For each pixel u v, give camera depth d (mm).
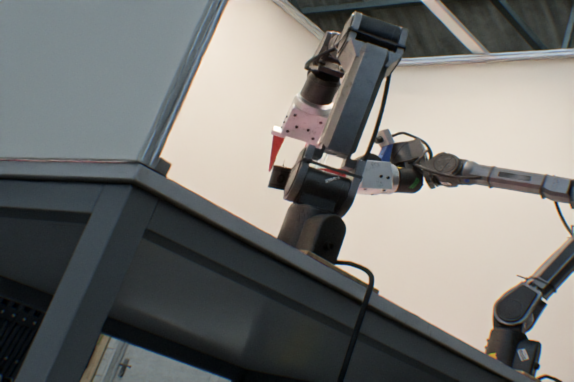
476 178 1860
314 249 1218
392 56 1364
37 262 1625
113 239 926
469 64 2682
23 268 1741
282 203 2662
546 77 2516
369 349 1597
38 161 1035
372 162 1873
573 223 2252
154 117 955
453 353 1409
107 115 1000
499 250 2321
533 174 1835
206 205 1008
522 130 2469
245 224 1054
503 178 1849
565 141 2382
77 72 1073
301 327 1558
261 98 2597
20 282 1954
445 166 1887
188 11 1020
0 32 1218
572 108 2422
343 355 1750
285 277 1121
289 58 2687
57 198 998
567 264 1730
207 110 2441
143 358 6932
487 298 2270
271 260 1102
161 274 1417
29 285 1963
